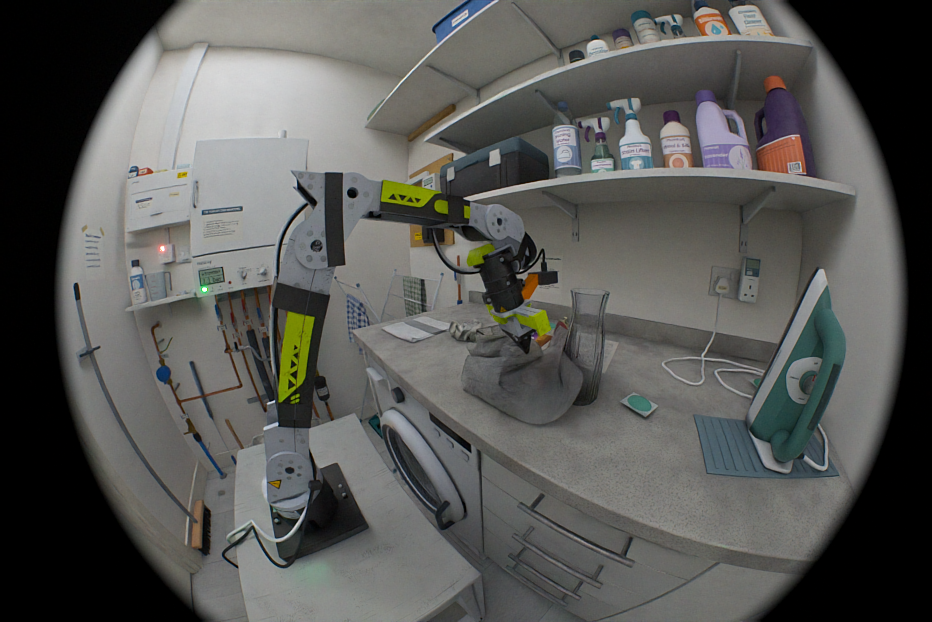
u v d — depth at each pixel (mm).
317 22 508
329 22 542
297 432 182
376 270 1423
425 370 509
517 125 726
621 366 482
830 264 136
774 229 299
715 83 249
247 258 686
